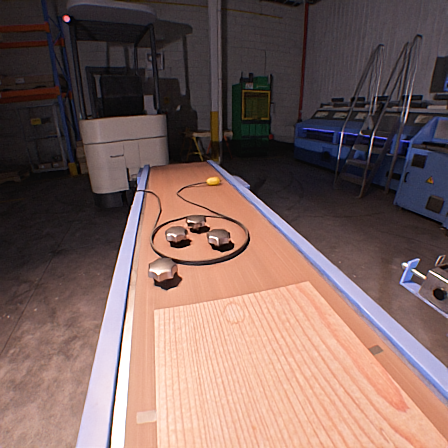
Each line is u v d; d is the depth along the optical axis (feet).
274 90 21.768
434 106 9.827
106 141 7.794
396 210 8.949
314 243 6.757
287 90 22.154
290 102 22.773
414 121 10.402
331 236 7.109
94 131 7.520
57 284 5.120
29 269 5.623
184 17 16.938
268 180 13.234
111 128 7.716
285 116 23.230
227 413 0.749
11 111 15.714
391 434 0.640
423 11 11.044
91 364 3.339
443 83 11.023
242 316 1.189
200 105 20.312
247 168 16.161
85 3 5.983
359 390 0.788
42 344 3.604
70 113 17.240
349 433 0.660
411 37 12.031
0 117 15.597
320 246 6.588
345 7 15.819
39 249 6.575
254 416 0.736
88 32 8.254
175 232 1.845
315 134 16.592
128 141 8.181
